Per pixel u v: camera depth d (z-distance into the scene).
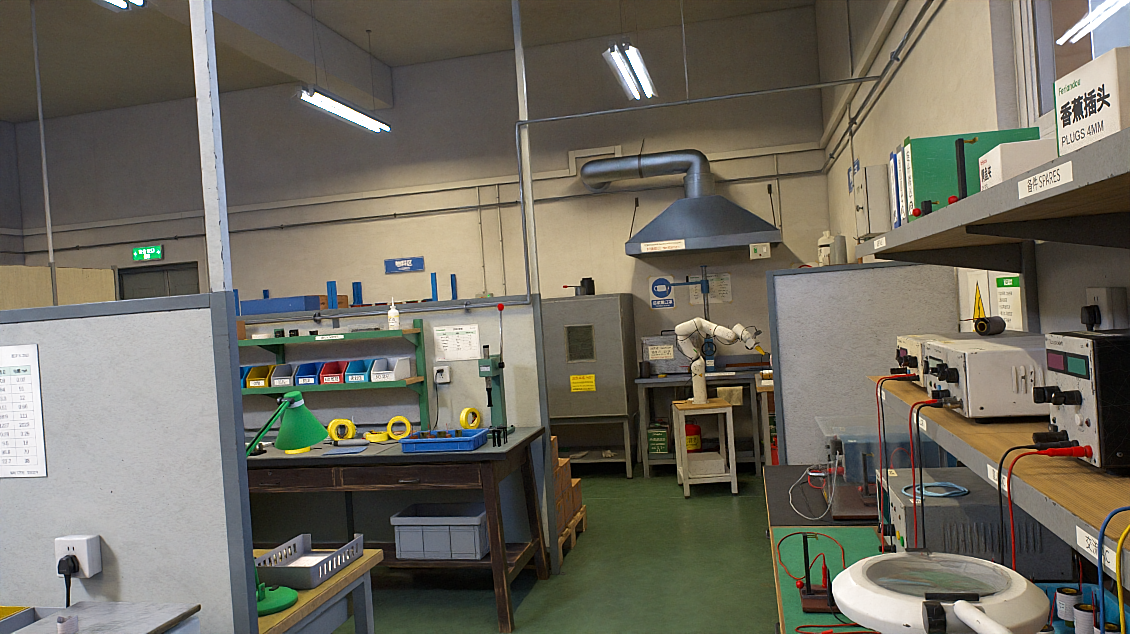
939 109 2.894
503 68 7.218
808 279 2.910
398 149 7.465
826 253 5.771
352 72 6.692
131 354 1.708
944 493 1.701
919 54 3.137
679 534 4.752
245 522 1.661
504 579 3.487
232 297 1.669
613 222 7.021
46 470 1.764
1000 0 2.267
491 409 4.014
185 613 1.527
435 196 7.392
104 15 5.799
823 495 2.435
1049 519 0.818
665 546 4.540
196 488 1.678
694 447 6.320
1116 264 1.520
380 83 7.215
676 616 3.527
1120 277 1.508
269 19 5.525
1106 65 0.738
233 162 7.862
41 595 1.774
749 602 3.628
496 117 7.243
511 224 7.232
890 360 2.852
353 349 4.362
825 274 2.896
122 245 8.173
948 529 1.640
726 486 5.866
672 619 3.497
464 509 4.020
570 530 4.591
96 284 5.841
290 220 7.735
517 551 3.841
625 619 3.534
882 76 3.689
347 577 2.092
